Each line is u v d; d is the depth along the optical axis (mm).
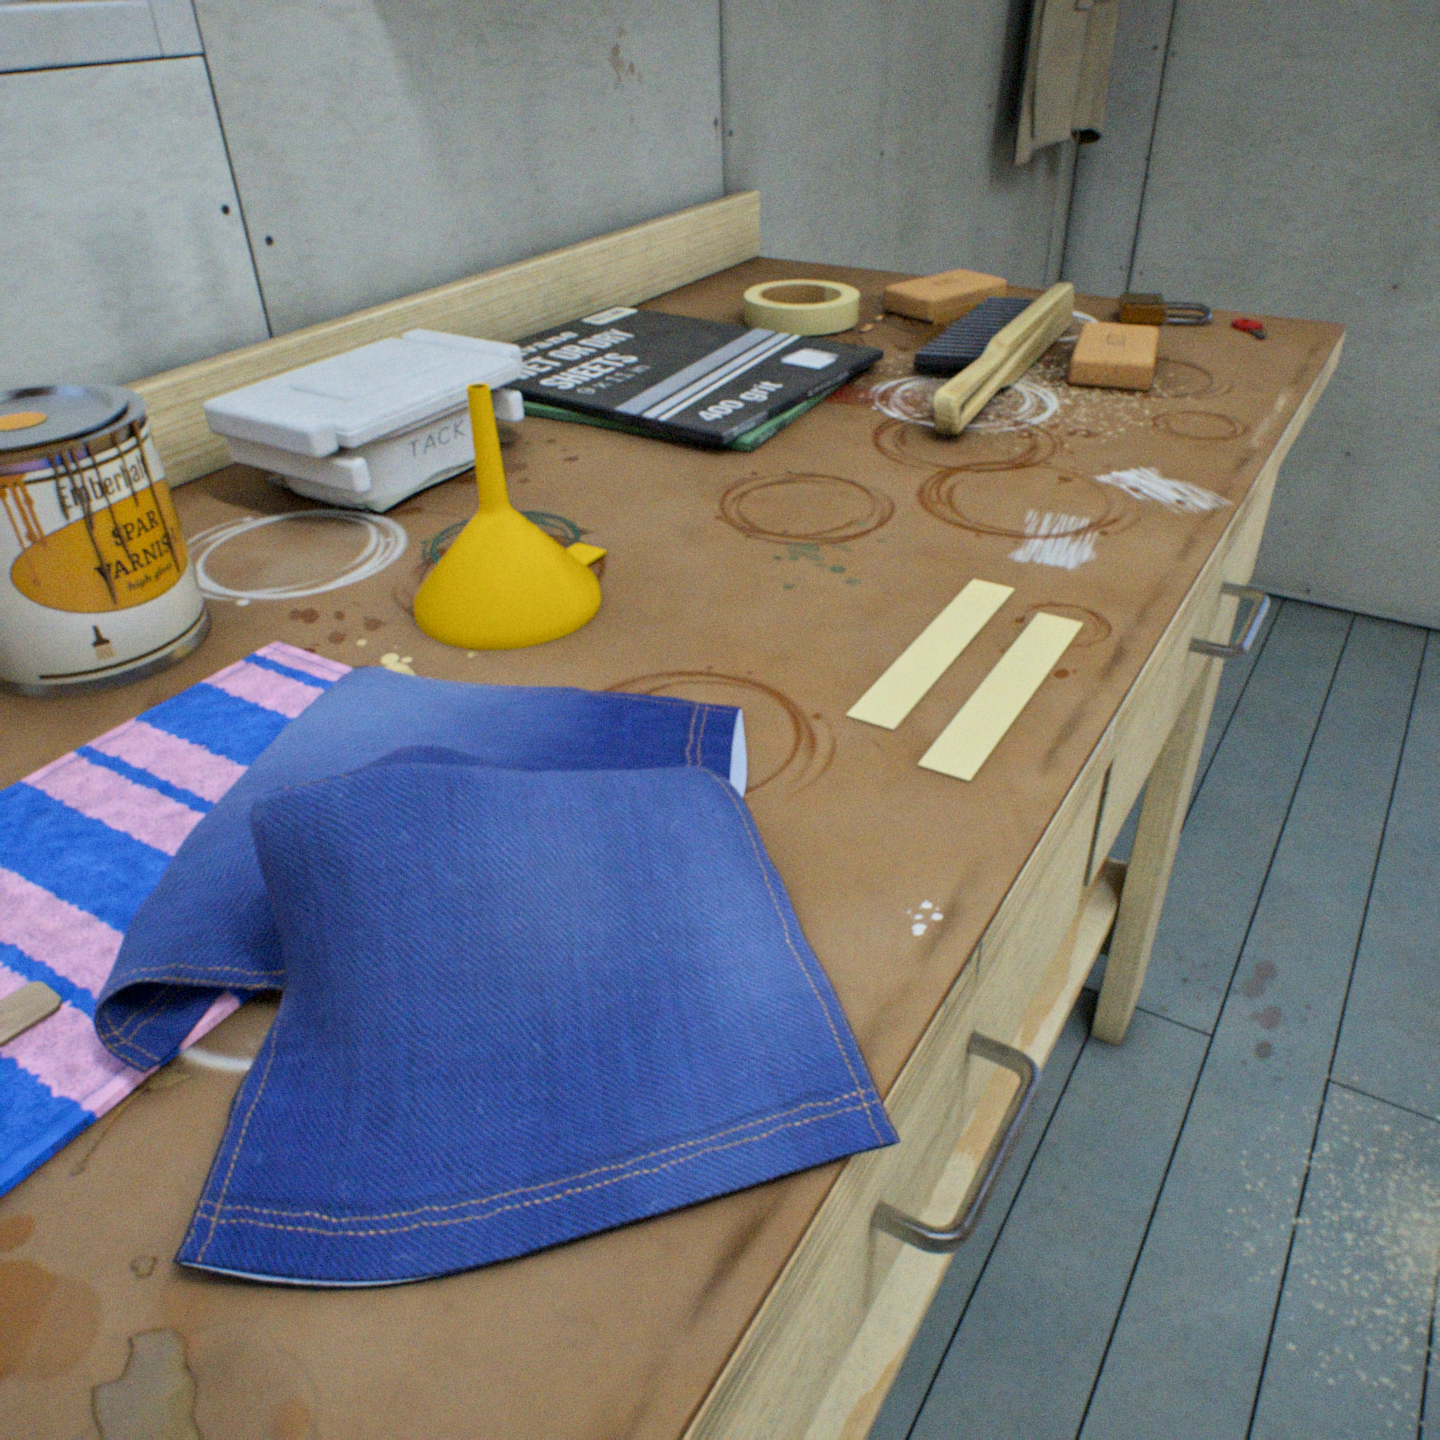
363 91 858
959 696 559
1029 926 580
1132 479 779
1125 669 577
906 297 1108
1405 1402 1140
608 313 1084
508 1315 310
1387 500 2317
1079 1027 1539
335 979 367
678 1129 354
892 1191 475
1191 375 961
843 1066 372
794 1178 342
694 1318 308
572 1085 366
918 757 518
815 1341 432
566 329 1041
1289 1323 1207
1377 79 2000
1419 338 2155
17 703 567
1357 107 2033
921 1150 503
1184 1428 1123
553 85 1022
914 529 718
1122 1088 1456
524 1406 290
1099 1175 1354
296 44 801
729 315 1139
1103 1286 1243
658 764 512
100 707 563
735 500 760
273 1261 317
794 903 441
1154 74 2165
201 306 795
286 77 802
